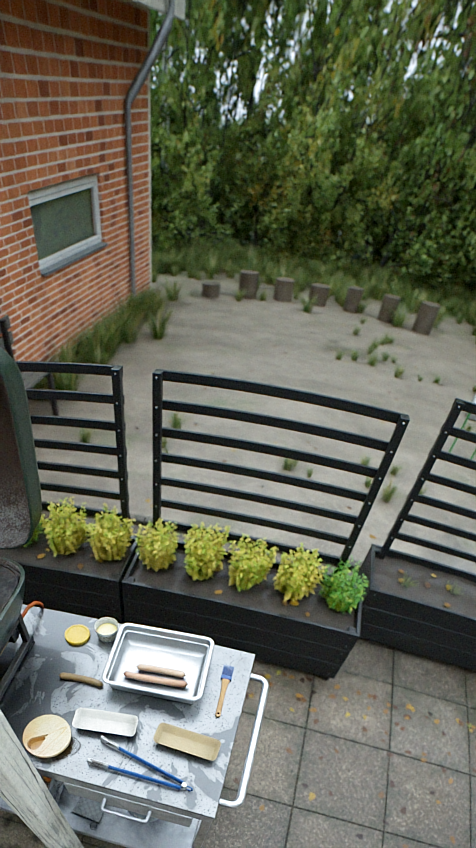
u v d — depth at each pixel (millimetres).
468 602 2244
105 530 2166
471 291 6185
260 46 5550
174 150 5587
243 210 6842
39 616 1481
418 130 5596
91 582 2276
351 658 2526
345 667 2498
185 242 7159
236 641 2372
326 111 4994
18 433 899
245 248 6890
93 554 2357
